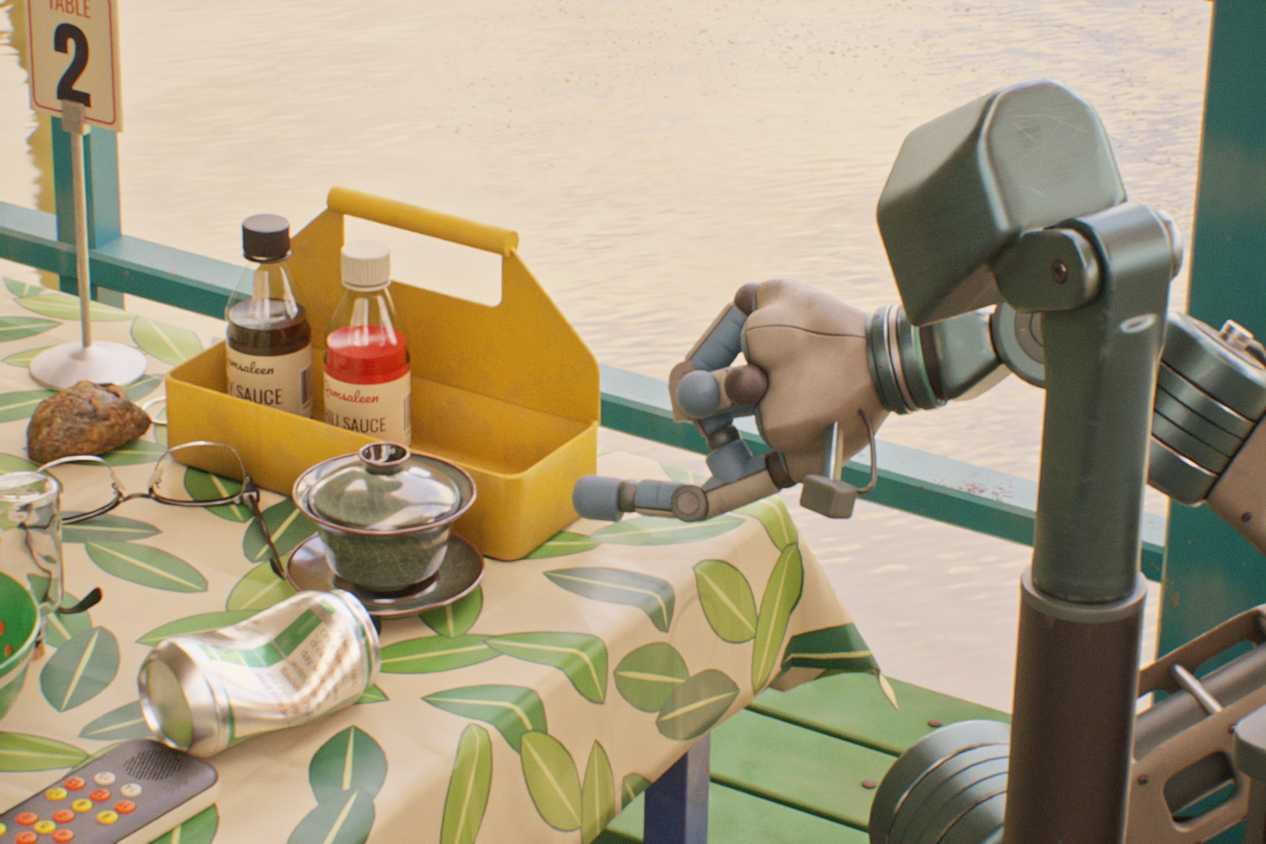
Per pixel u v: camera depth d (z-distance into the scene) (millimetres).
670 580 2116
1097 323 1496
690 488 2046
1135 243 1490
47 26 2262
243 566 2121
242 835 1866
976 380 1981
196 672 1902
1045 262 1500
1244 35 2322
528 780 2003
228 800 1896
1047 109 1526
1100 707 1568
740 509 2195
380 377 2161
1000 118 1514
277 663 1939
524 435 2205
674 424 2785
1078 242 1484
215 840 1861
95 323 2414
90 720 1964
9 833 1830
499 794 1980
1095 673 1560
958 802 2018
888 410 2017
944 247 1523
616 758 2086
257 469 2199
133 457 2243
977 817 2001
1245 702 2028
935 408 2012
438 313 2205
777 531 2206
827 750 2536
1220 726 2026
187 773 1884
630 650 2079
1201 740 2025
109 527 2161
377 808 1893
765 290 2029
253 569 2118
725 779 2502
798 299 2011
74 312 2429
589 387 2166
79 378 2324
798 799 2479
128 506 2186
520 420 2202
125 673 2009
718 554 2152
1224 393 1938
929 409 2012
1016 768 1597
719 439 2043
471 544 2112
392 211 2188
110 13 2232
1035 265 1506
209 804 1886
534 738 2003
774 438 1995
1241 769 1596
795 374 1994
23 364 2357
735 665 2189
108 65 2248
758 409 1997
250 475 2186
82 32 2249
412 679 2009
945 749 2056
